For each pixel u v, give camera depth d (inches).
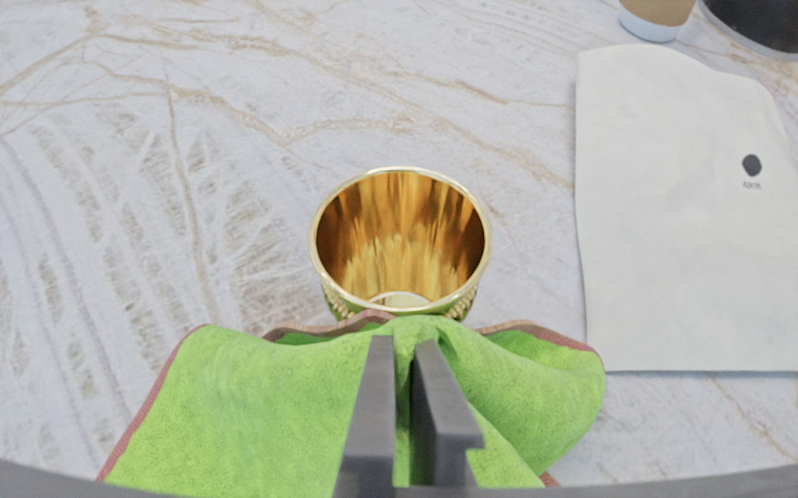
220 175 11.11
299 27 14.07
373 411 2.51
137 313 9.31
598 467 7.72
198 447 7.80
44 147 11.82
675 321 8.54
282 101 12.35
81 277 9.74
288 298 9.48
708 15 14.75
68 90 13.02
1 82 13.52
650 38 13.72
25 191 11.04
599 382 7.55
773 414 7.97
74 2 15.82
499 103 12.24
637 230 10.09
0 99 13.06
